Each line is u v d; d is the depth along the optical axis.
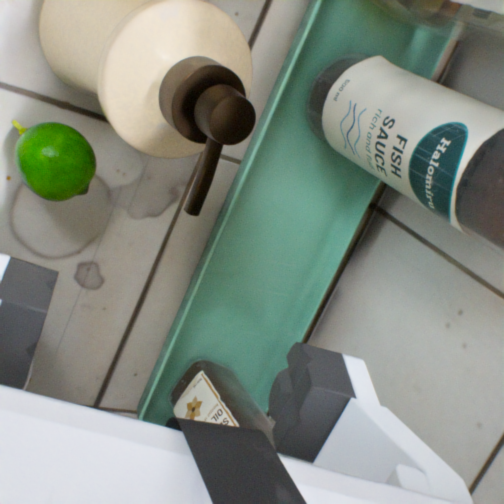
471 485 0.437
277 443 0.148
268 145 0.484
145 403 0.522
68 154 0.393
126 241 0.478
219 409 0.492
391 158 0.399
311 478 0.104
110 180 0.455
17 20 0.392
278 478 0.097
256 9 0.442
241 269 0.521
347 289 0.560
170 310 0.517
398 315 0.511
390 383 0.504
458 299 0.471
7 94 0.408
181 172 0.472
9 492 0.083
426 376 0.480
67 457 0.090
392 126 0.398
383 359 0.514
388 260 0.530
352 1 0.462
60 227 0.456
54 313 0.481
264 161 0.489
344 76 0.447
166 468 0.095
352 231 0.527
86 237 0.466
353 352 0.540
